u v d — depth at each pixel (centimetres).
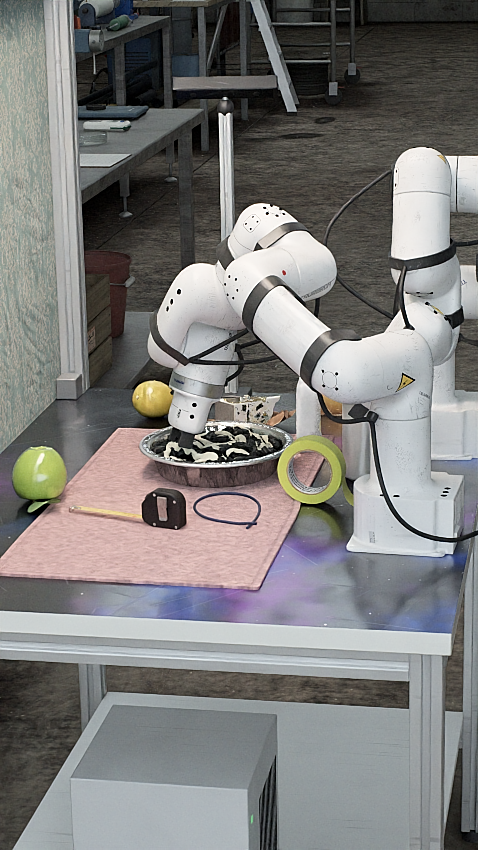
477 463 288.4
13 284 302.1
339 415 314.1
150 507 261.7
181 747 264.6
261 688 405.4
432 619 229.8
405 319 260.7
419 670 228.5
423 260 261.9
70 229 323.0
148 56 1364.4
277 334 246.6
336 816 301.8
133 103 1176.4
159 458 277.9
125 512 268.6
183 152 624.2
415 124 1255.1
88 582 243.9
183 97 311.8
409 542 250.8
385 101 1376.7
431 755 231.3
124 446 299.0
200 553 252.1
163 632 232.1
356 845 292.8
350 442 278.5
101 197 1005.4
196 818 254.6
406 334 248.5
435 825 233.8
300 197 993.0
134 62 1367.3
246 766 258.7
